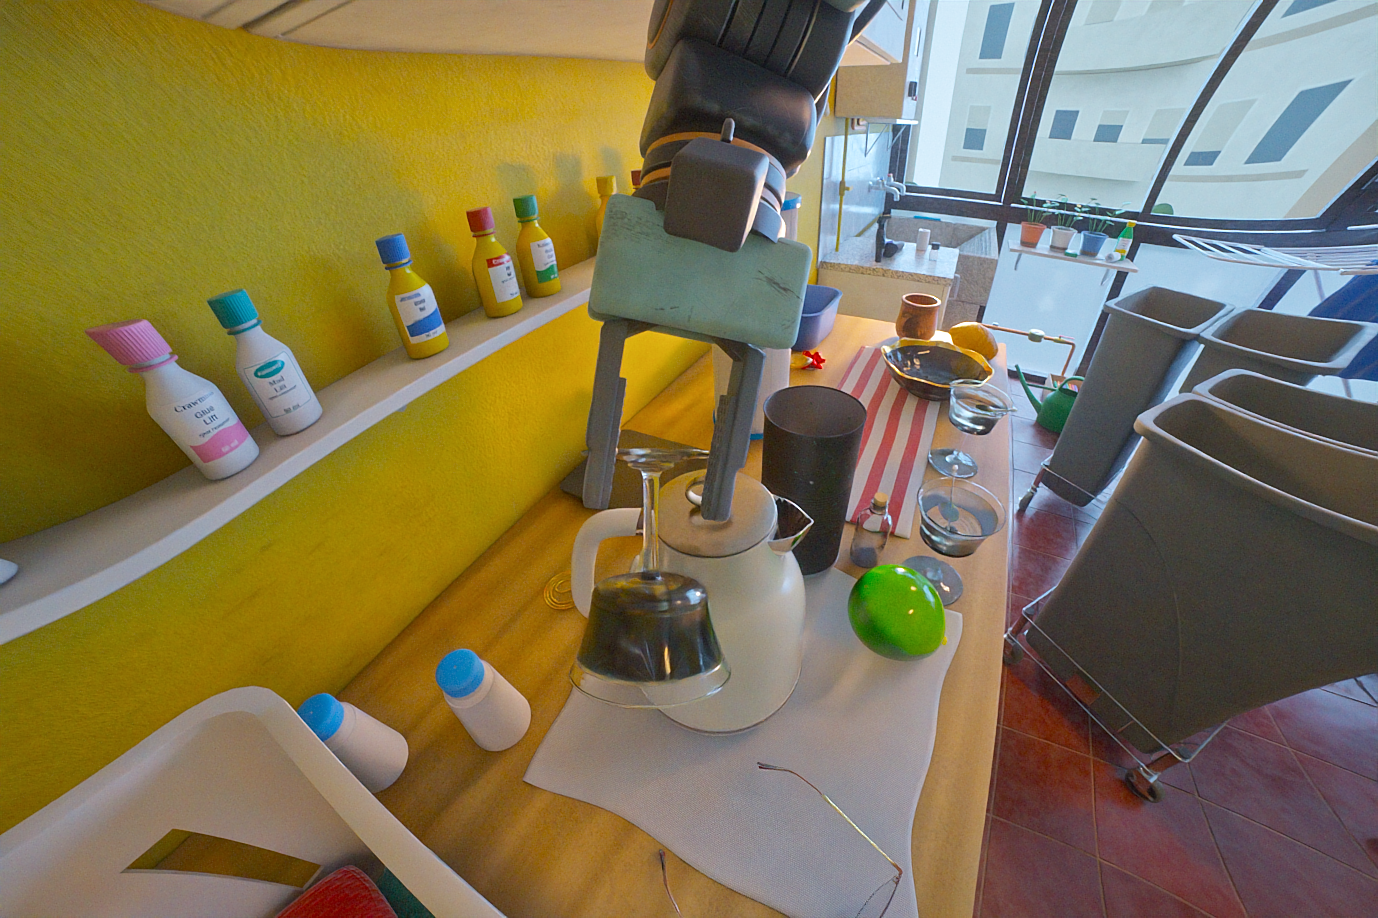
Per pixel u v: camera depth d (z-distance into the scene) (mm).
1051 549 1655
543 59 456
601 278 170
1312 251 1634
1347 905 862
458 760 395
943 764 373
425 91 363
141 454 266
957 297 1920
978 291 1862
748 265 182
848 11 158
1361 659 622
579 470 697
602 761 395
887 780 368
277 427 302
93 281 233
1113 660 991
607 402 195
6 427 225
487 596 544
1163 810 971
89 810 188
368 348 399
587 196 590
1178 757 883
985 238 2122
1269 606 683
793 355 872
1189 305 1411
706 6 149
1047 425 2252
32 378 226
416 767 388
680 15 151
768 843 338
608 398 194
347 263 358
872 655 462
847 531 598
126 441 258
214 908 232
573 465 730
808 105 172
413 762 391
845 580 537
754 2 151
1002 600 499
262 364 275
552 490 692
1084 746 1108
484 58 398
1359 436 832
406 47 323
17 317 220
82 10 219
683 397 882
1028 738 1147
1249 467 810
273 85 273
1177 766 1039
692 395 886
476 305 494
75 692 269
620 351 191
